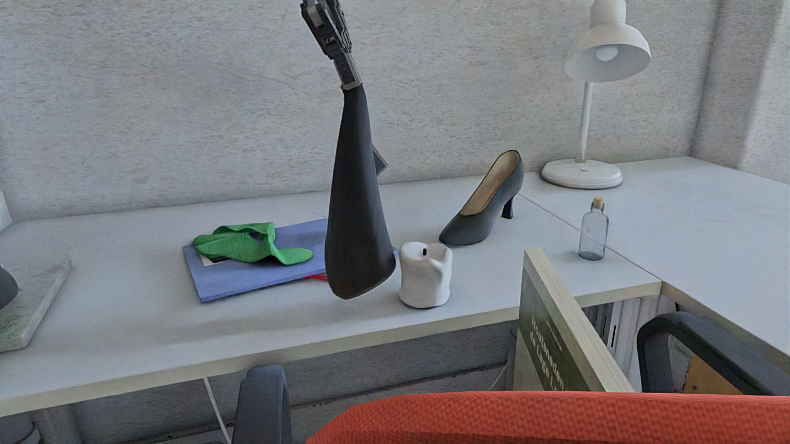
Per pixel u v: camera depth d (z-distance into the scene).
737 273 0.752
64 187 1.019
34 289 0.707
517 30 1.171
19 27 0.910
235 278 0.738
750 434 0.106
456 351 1.455
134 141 1.026
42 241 0.912
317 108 1.104
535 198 1.088
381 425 0.130
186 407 1.271
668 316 0.646
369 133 0.633
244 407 0.491
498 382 1.519
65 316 0.671
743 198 1.064
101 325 0.649
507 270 0.772
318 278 0.751
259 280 0.729
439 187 1.174
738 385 0.544
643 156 1.399
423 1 1.089
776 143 1.303
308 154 1.134
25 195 1.005
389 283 0.740
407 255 0.662
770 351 0.589
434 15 1.105
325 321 0.647
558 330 0.456
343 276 0.666
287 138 1.109
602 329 1.104
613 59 1.041
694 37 1.311
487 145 1.252
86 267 0.809
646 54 0.973
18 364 0.577
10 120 0.955
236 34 1.010
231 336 0.620
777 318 0.638
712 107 1.356
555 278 0.508
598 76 1.057
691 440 0.107
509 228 0.931
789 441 0.104
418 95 1.158
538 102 1.250
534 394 0.121
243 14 1.001
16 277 0.742
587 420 0.113
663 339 0.695
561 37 1.207
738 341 0.580
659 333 0.668
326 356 1.335
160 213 1.039
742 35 1.253
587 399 0.115
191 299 0.707
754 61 1.231
